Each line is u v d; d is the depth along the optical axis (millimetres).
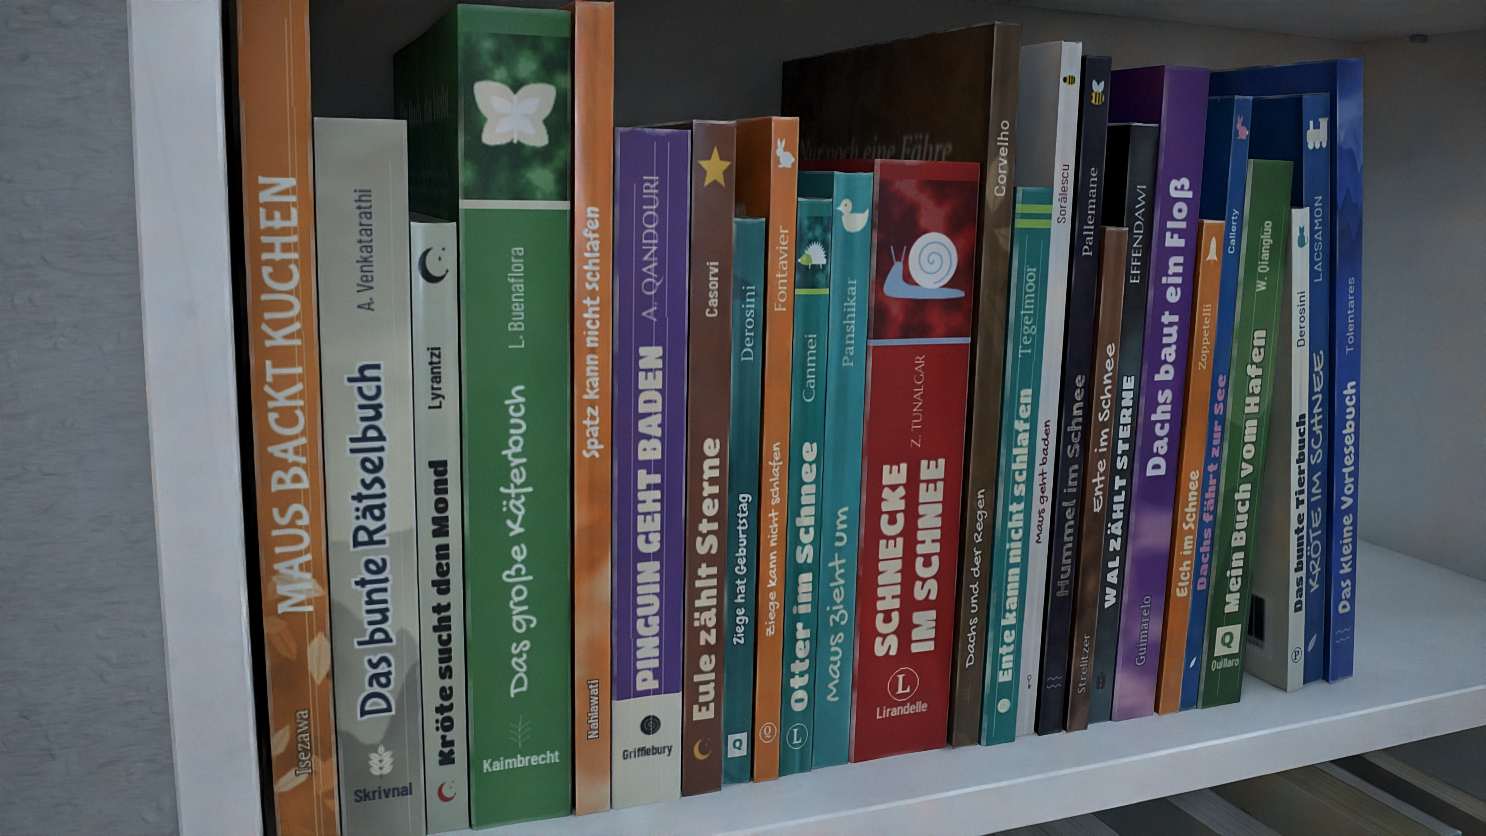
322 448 335
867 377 384
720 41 538
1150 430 424
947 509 403
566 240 337
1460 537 626
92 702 519
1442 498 636
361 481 327
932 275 385
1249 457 441
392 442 328
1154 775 420
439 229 325
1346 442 458
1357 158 435
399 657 339
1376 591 594
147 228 259
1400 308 655
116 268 494
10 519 495
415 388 331
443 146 350
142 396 506
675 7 528
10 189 474
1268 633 474
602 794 369
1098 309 406
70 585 508
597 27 328
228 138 345
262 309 310
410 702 342
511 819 362
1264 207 423
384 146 314
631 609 363
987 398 398
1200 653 450
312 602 328
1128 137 403
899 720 411
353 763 339
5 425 488
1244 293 426
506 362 337
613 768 370
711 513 367
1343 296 444
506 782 359
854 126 465
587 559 354
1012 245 391
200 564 276
